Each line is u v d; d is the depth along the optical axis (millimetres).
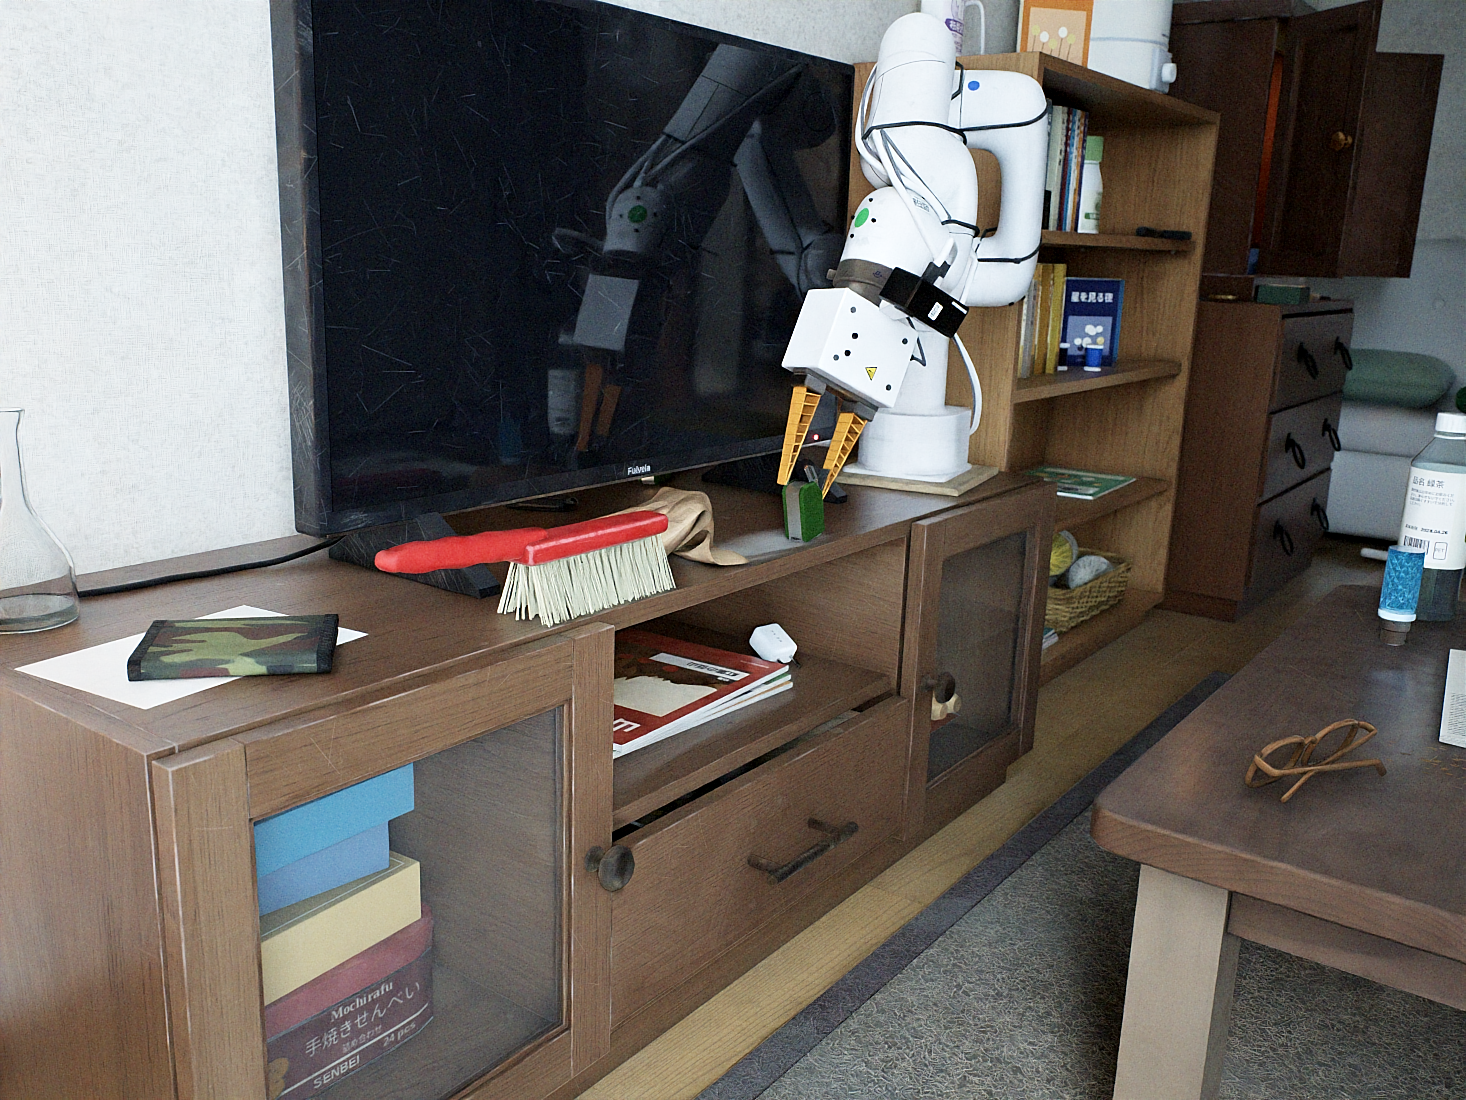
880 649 1387
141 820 692
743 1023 1164
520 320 1070
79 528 1023
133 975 730
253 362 1124
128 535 1057
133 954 725
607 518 1006
